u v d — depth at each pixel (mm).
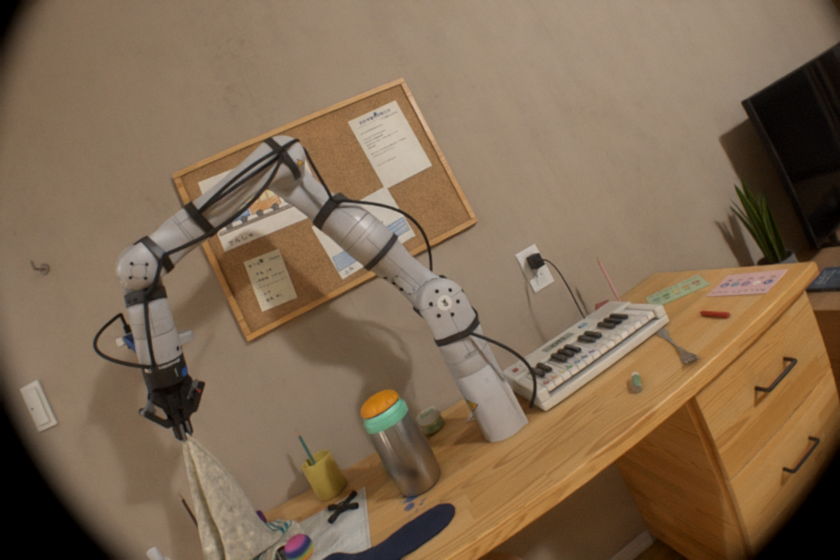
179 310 945
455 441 839
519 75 1230
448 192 1112
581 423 676
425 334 1052
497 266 1119
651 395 645
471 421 893
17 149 914
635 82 1315
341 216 776
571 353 846
